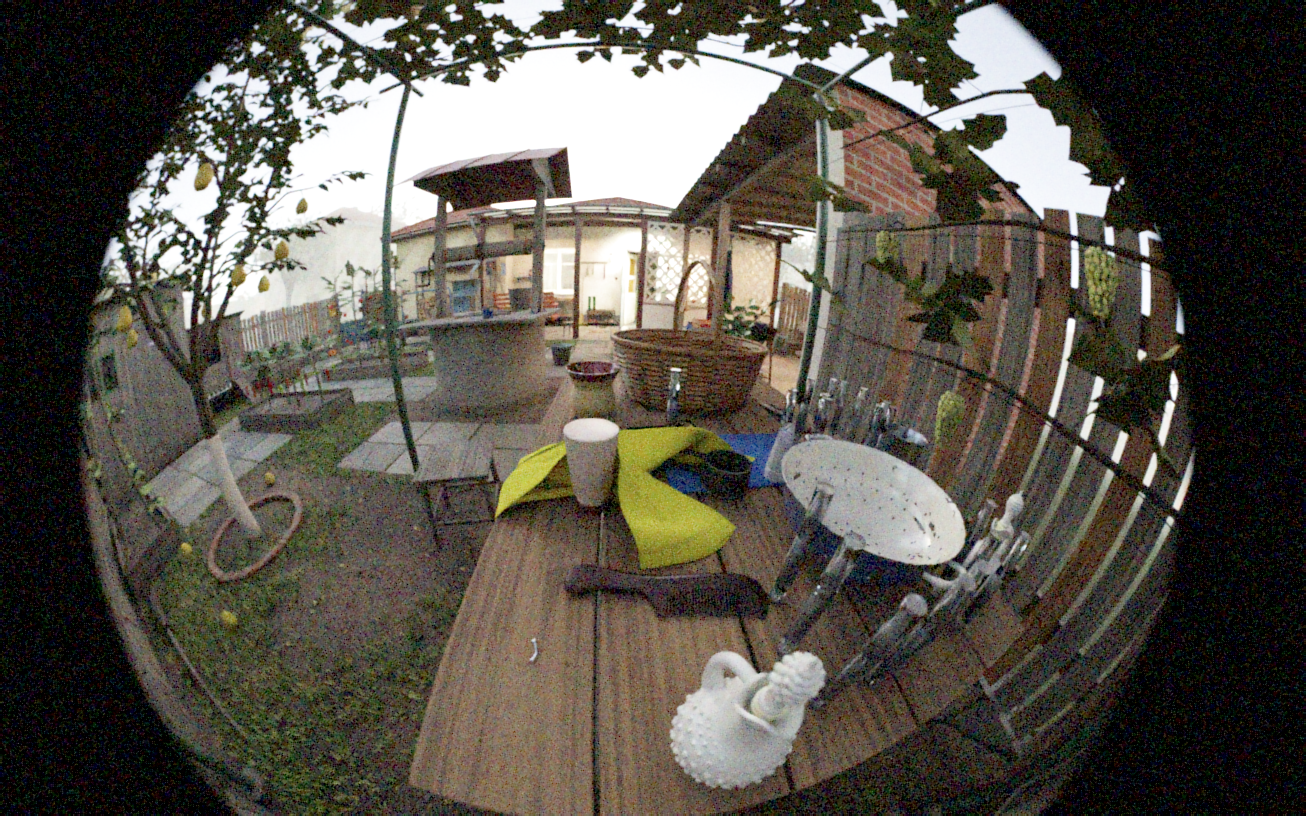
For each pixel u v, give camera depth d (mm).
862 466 375
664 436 442
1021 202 812
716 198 3290
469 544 1229
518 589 271
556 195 2668
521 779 114
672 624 249
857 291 1075
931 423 745
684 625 248
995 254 393
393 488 1493
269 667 364
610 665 210
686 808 102
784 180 2579
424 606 887
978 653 144
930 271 667
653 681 198
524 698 174
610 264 7713
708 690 153
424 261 6605
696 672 205
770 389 942
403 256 6438
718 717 128
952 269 572
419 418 2384
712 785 105
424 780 90
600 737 153
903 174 953
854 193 1045
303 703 355
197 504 712
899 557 273
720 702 139
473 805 86
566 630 237
